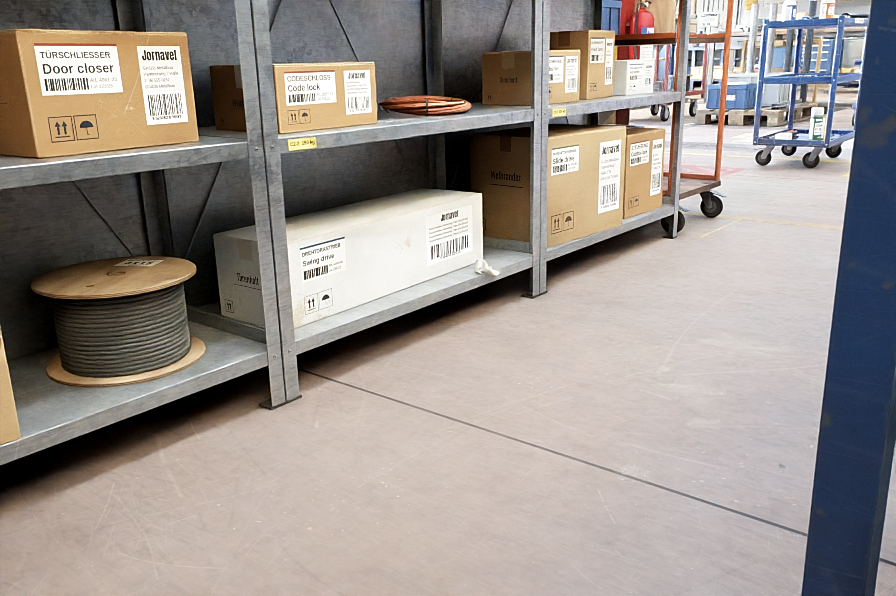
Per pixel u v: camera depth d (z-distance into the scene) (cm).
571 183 256.4
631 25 490.7
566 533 125.3
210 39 192.6
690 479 140.4
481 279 224.3
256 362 167.0
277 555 121.5
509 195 256.0
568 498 135.1
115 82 142.4
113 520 132.0
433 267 220.6
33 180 126.9
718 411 166.5
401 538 125.0
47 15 163.6
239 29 150.8
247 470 146.8
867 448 54.4
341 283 192.2
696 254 295.2
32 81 130.9
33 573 119.1
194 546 124.3
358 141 179.3
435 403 173.2
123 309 151.7
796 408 167.3
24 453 132.8
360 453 152.0
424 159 259.2
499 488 138.7
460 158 272.2
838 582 57.8
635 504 133.0
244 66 152.9
